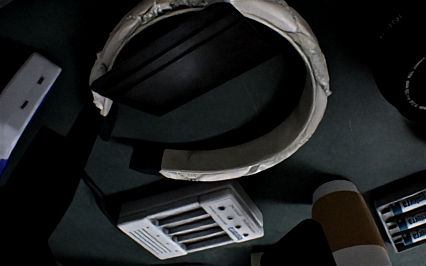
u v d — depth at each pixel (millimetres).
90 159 283
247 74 233
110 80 195
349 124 266
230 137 271
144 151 263
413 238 364
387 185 321
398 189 318
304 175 304
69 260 407
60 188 67
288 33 187
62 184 68
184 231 316
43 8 196
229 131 266
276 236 372
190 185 301
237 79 236
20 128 170
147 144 270
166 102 233
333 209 280
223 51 196
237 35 186
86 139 84
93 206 327
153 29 209
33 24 202
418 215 340
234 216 294
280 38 217
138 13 178
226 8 167
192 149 278
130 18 180
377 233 262
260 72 233
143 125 260
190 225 317
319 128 268
